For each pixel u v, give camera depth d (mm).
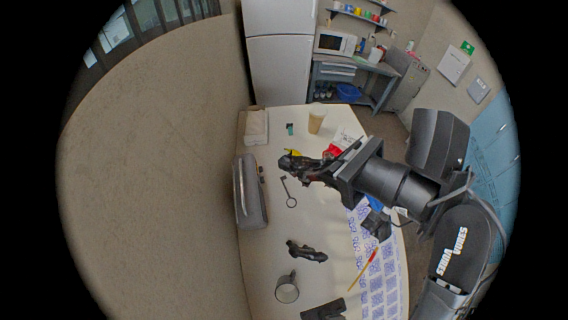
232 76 634
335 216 519
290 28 675
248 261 436
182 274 148
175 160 205
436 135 70
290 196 548
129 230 81
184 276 150
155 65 118
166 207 164
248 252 451
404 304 298
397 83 1288
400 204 116
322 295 378
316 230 495
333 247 465
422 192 95
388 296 339
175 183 199
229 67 568
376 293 357
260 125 678
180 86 206
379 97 1741
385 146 1614
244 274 411
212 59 352
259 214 376
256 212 375
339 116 770
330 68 1113
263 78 1065
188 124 253
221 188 423
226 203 444
